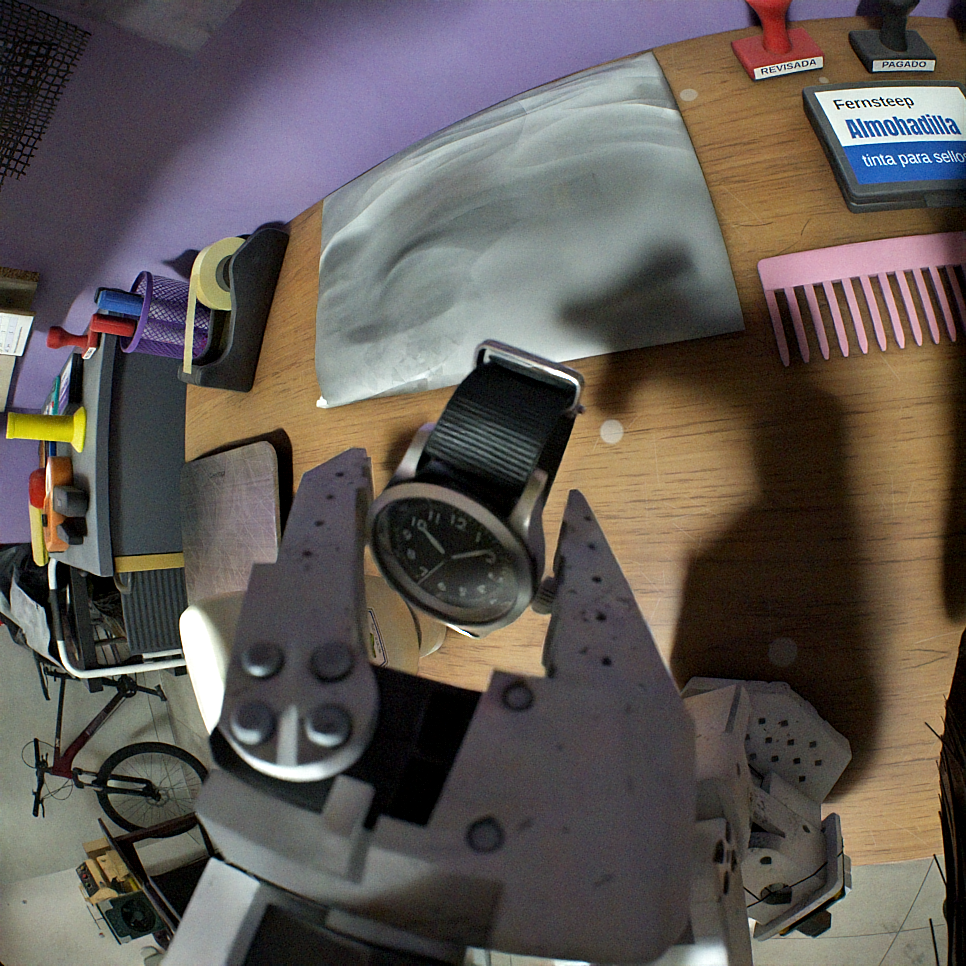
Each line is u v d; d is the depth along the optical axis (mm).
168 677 2428
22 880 1224
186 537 442
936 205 129
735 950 70
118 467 455
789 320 186
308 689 58
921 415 153
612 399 234
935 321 143
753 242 193
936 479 149
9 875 1165
